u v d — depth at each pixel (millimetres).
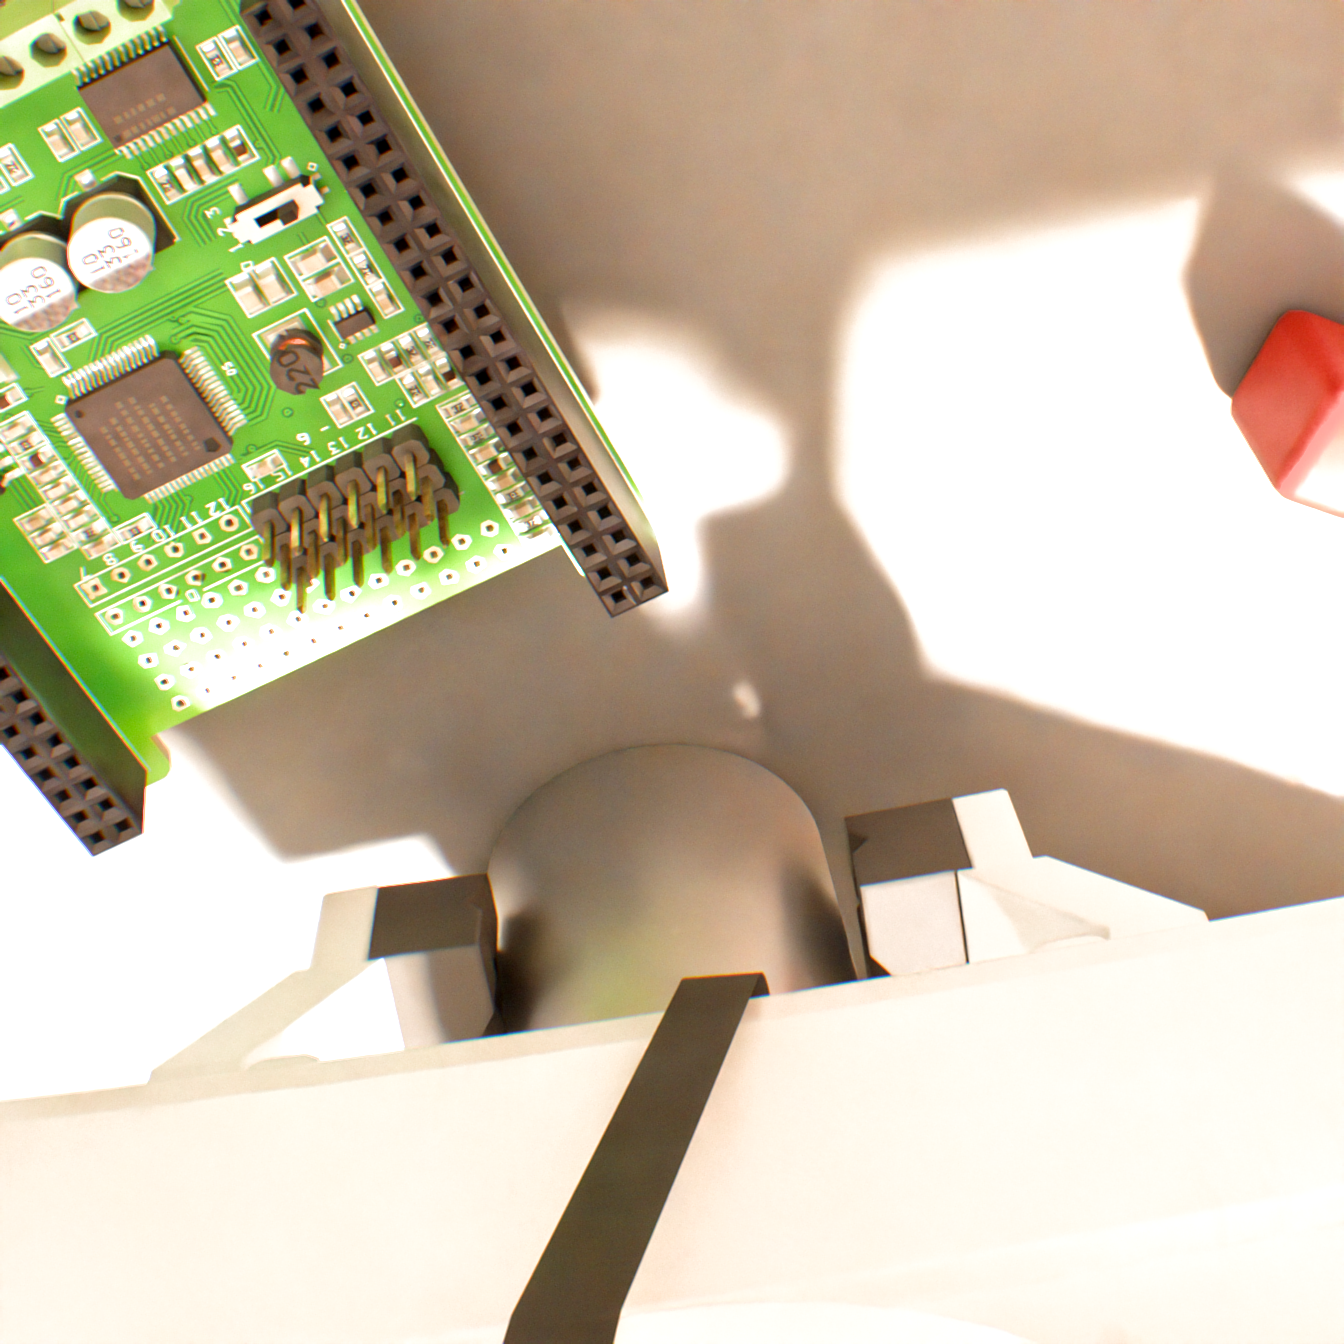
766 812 240
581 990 219
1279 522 244
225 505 211
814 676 243
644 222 218
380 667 235
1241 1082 167
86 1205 169
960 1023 179
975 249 224
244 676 220
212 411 206
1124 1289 152
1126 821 259
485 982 220
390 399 209
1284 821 263
